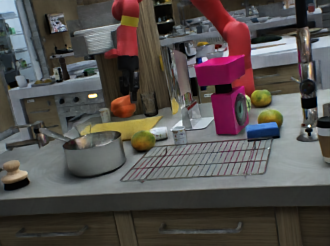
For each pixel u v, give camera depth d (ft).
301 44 4.408
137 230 3.926
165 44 21.614
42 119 12.110
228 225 3.658
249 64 5.970
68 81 11.547
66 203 3.970
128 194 3.762
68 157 4.329
